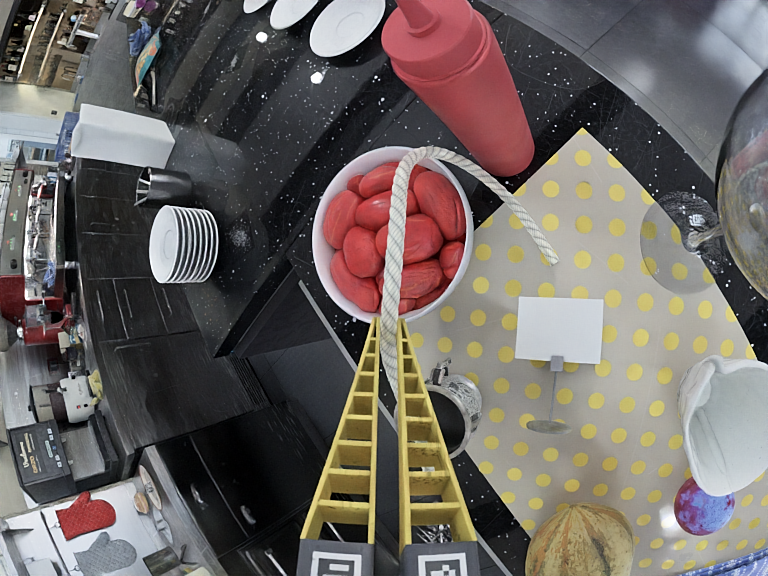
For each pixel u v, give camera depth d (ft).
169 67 2.064
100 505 3.014
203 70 1.707
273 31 1.338
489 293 0.896
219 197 1.545
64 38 6.314
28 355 4.035
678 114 2.457
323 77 1.170
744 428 0.409
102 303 4.289
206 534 2.845
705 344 0.587
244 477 3.728
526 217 0.804
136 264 5.293
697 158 2.422
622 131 0.673
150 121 1.834
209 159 1.605
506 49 0.806
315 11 1.188
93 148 1.437
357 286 0.897
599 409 0.746
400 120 1.011
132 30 3.318
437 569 0.243
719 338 0.563
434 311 0.983
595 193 0.728
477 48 0.375
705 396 0.569
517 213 0.818
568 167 0.758
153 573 2.804
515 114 0.566
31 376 3.899
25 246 3.809
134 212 5.959
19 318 3.830
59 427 3.892
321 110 1.179
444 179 0.791
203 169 1.638
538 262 0.822
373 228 0.873
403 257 0.818
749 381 0.402
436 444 0.373
